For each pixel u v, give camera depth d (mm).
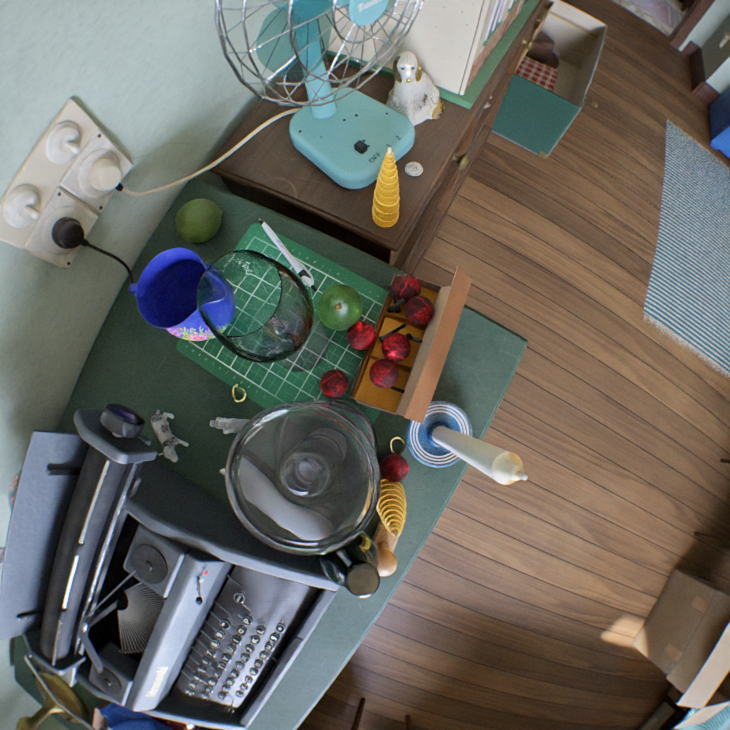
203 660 344
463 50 420
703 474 1170
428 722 1094
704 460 1176
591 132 1317
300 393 463
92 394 469
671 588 1082
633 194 1286
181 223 433
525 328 1236
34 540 250
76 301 436
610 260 1258
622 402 1207
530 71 1139
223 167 520
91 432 259
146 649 312
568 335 1232
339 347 467
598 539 1160
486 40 419
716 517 1149
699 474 1171
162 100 383
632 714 1054
